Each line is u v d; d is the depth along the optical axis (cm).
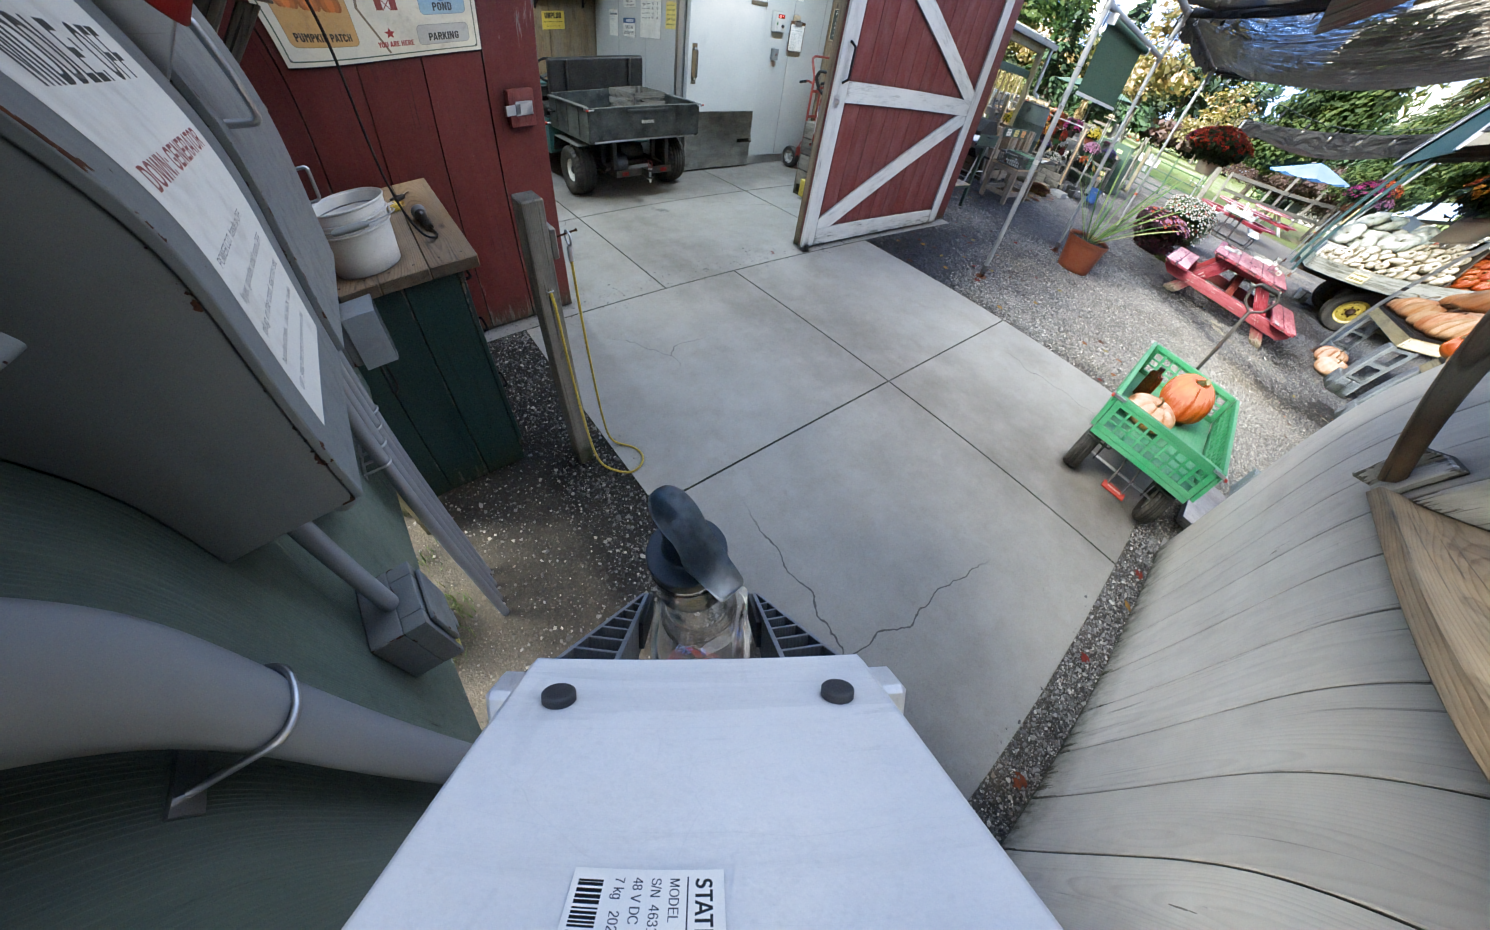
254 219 27.0
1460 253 462.8
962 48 291.4
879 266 345.9
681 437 198.6
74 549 16.9
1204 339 379.7
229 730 16.1
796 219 392.7
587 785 5.2
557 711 6.7
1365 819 47.2
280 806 20.5
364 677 40.3
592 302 262.8
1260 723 67.6
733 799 5.1
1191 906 53.1
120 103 17.1
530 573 149.8
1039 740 130.5
